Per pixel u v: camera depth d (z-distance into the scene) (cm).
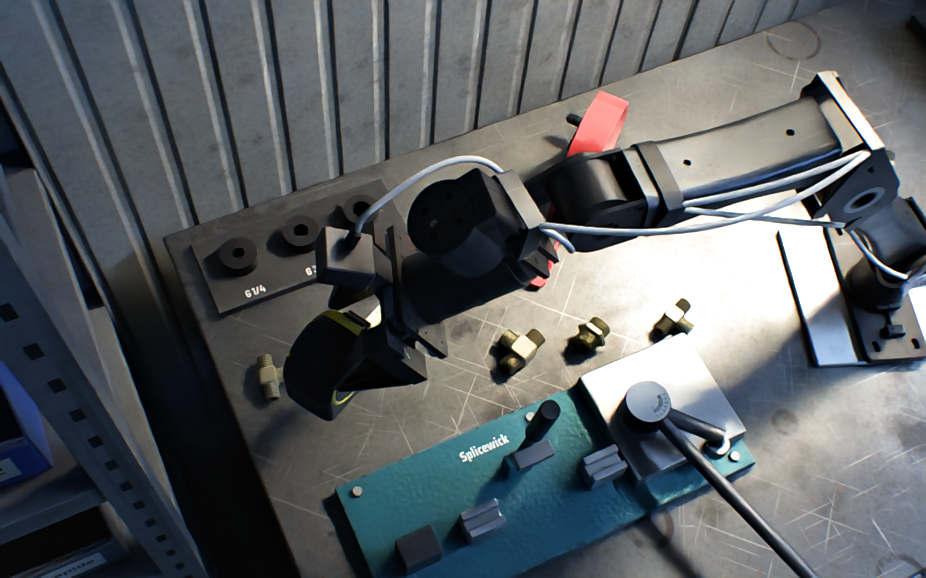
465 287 84.6
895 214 100.2
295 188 130.3
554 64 133.1
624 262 125.3
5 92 97.2
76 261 116.5
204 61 105.2
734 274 125.5
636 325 121.2
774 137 84.5
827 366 119.9
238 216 124.6
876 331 120.9
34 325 60.7
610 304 122.4
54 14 92.4
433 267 85.2
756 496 112.2
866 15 147.8
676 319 119.7
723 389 118.1
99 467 79.8
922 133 138.1
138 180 115.7
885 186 90.0
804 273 125.2
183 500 141.1
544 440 102.0
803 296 123.6
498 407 115.1
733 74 140.8
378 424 113.2
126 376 117.1
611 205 81.6
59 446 84.9
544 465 110.6
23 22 91.6
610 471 107.5
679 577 107.4
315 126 121.8
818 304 123.2
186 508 140.6
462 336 119.0
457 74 125.7
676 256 126.2
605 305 122.2
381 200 80.1
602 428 112.7
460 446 111.0
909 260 112.2
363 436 112.4
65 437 73.5
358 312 119.6
